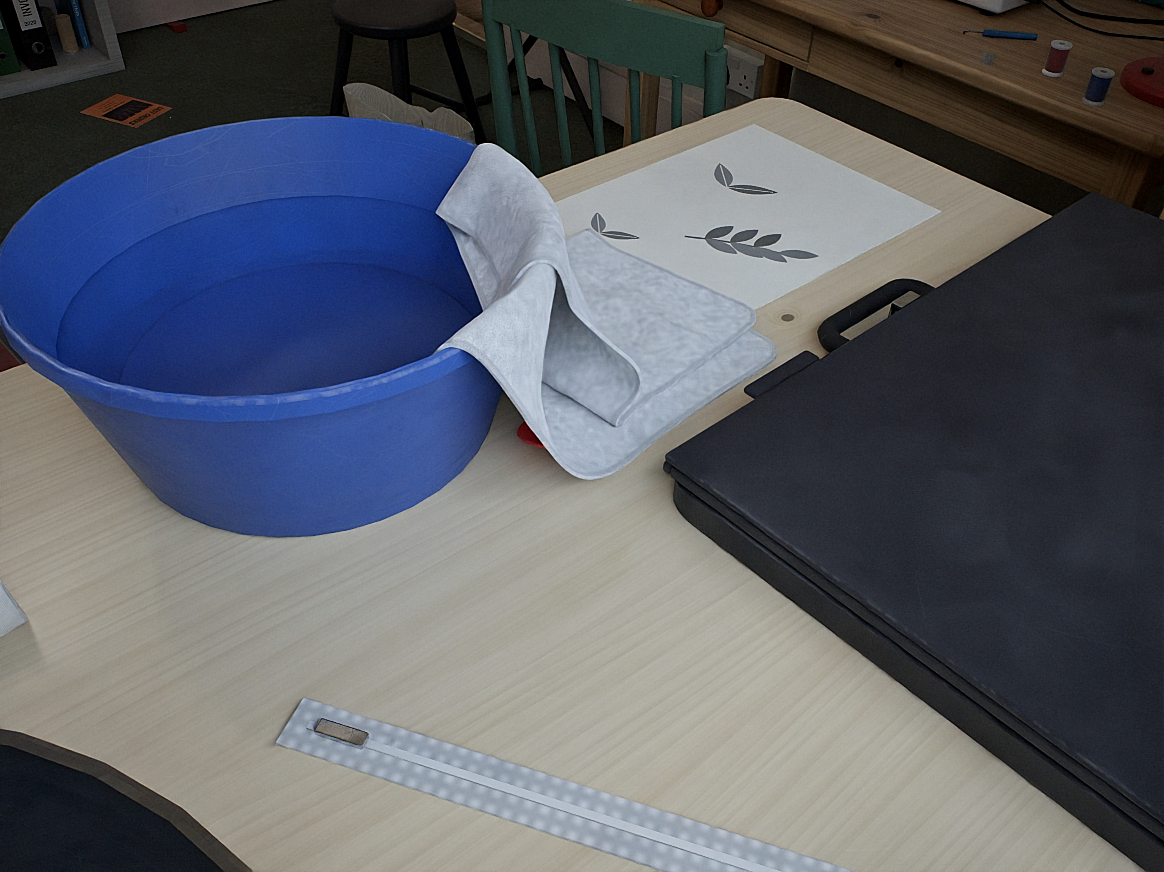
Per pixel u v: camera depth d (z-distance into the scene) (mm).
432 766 474
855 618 518
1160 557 531
